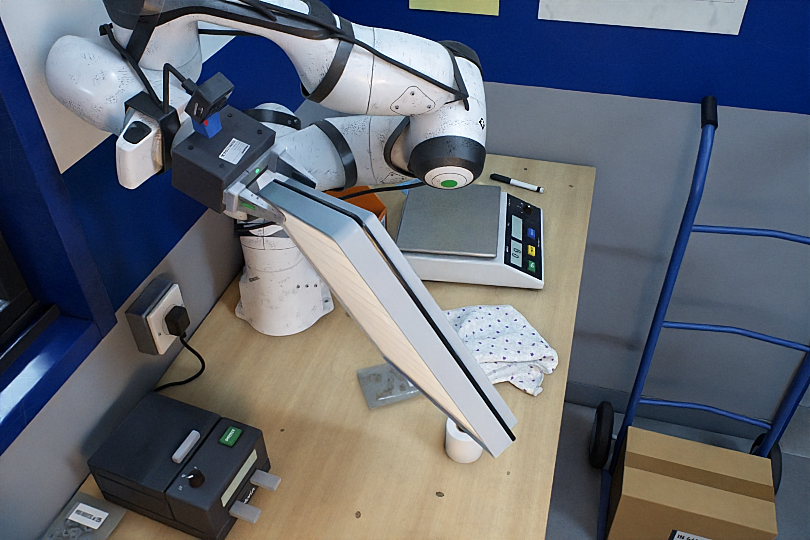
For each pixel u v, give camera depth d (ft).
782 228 5.567
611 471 6.694
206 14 2.515
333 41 2.685
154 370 3.883
